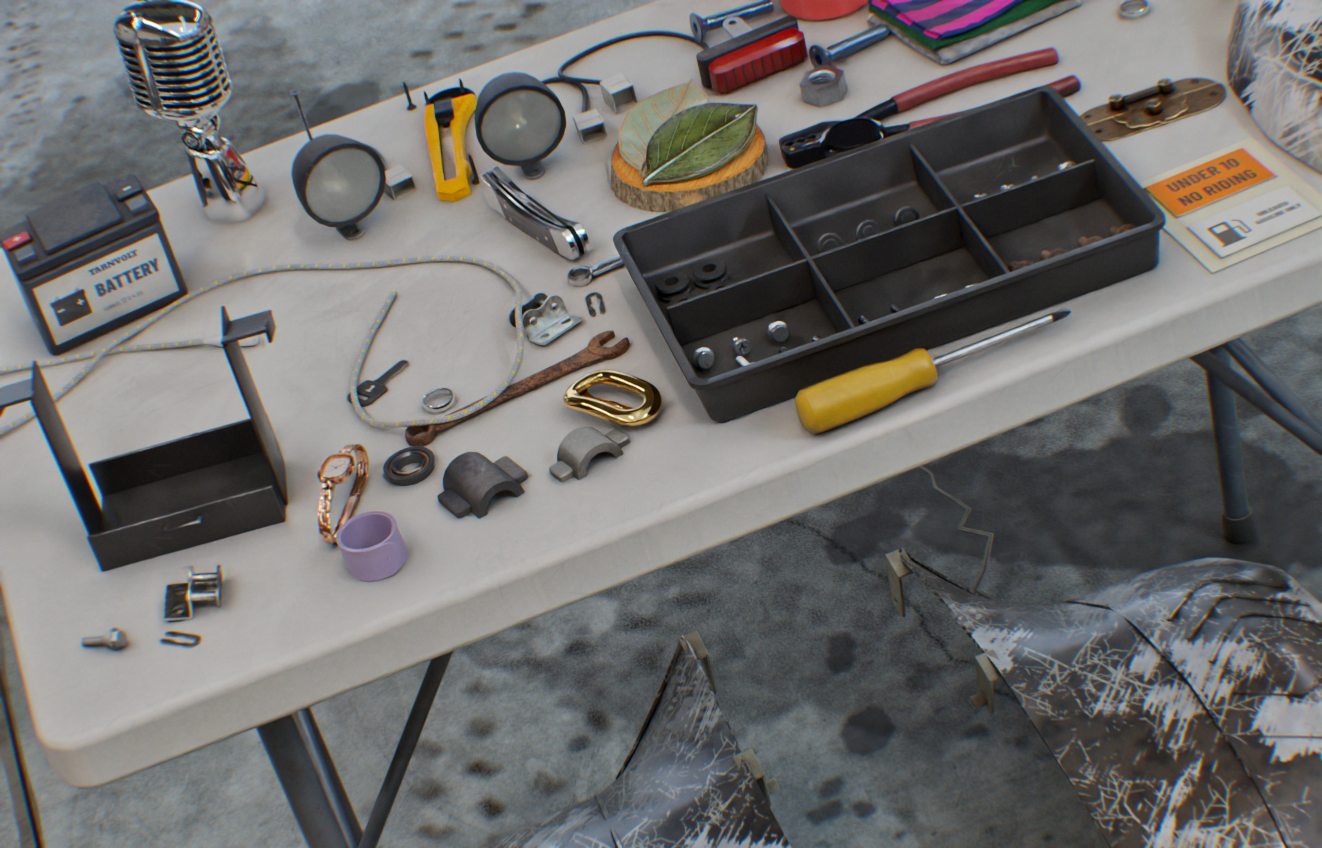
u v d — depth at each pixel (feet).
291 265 6.830
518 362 6.243
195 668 5.693
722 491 5.786
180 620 5.831
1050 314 5.923
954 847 8.171
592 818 7.942
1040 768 8.347
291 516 6.035
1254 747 7.489
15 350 6.844
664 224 6.399
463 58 12.691
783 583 9.297
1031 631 8.140
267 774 9.106
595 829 7.830
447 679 9.290
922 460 5.903
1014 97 6.477
